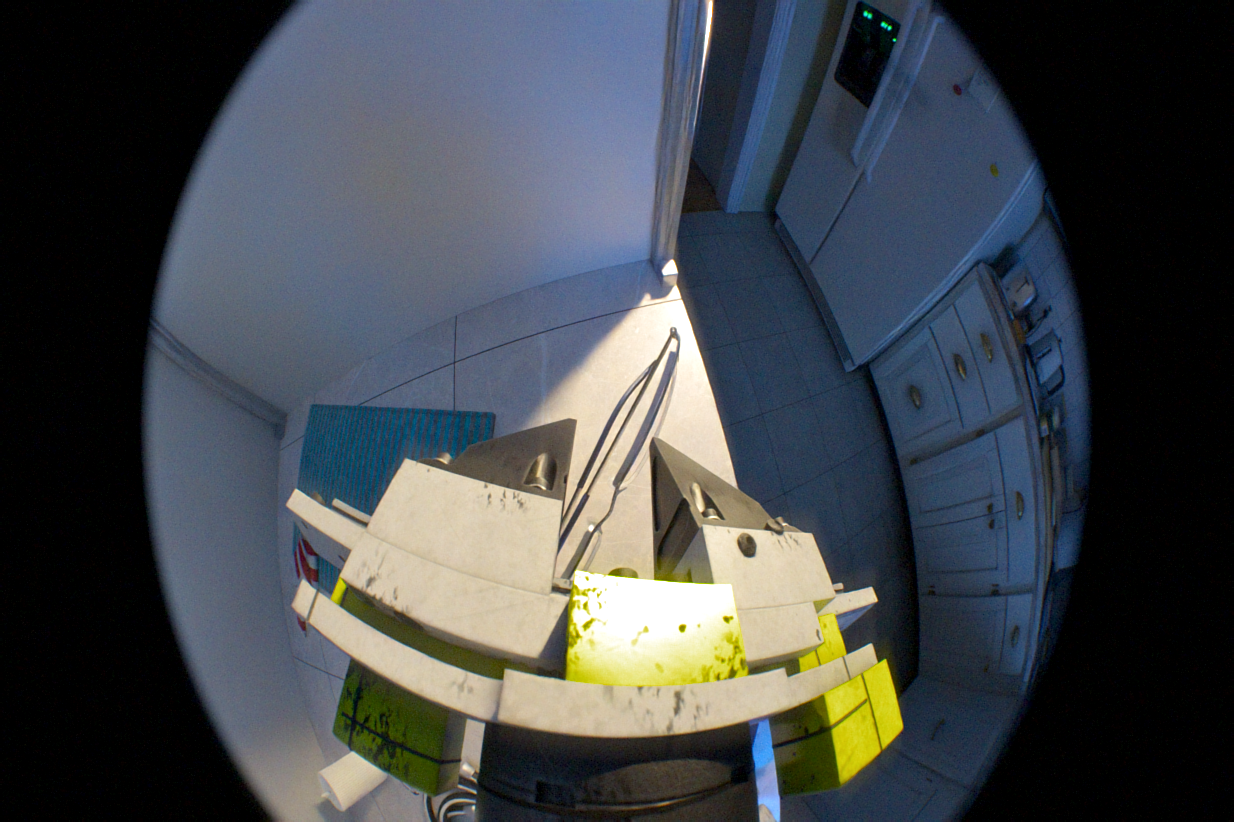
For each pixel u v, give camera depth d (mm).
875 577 916
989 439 401
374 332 391
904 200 515
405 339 442
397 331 416
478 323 441
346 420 399
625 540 353
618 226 391
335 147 131
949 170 264
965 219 283
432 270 349
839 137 676
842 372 1184
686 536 76
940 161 284
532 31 138
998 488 346
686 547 74
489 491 60
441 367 422
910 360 800
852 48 352
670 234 390
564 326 433
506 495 60
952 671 404
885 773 331
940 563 644
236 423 237
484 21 112
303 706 213
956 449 582
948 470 634
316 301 268
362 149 156
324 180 150
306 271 220
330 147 126
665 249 422
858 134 550
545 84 192
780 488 1053
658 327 430
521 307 446
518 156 257
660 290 448
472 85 166
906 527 952
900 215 562
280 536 334
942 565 630
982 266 306
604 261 448
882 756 417
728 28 709
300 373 355
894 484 1024
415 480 55
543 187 305
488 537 52
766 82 737
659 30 155
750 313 1265
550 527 58
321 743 197
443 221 291
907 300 659
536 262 411
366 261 276
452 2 81
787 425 1120
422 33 94
